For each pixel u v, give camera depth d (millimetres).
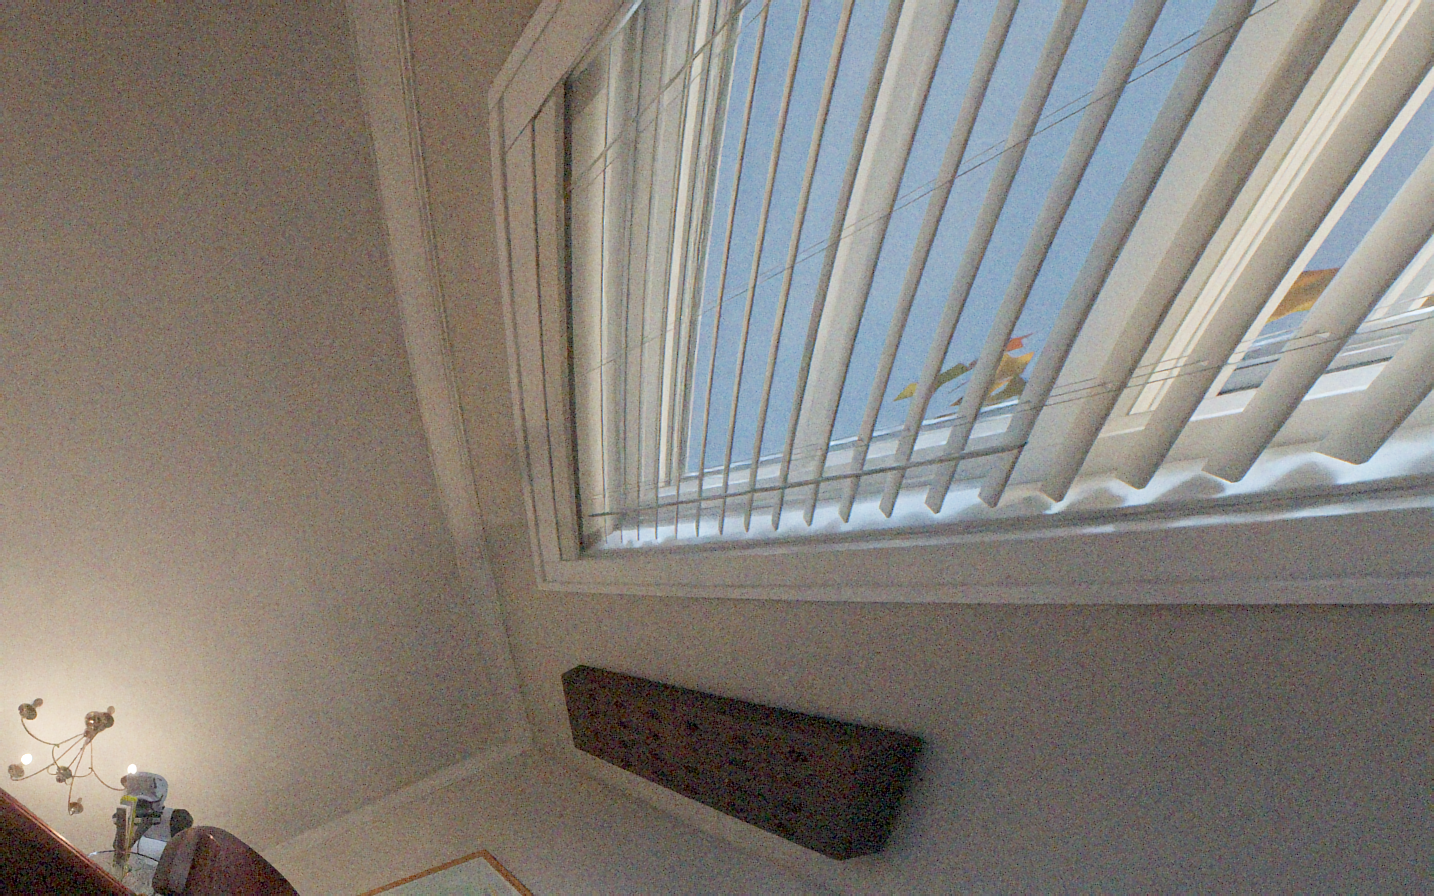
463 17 891
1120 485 597
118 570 1608
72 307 1229
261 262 1179
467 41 898
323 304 1217
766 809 1064
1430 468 486
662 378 857
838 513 779
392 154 1078
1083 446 587
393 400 1324
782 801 1028
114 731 2051
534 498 1192
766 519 869
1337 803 601
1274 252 493
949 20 546
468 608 1673
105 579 1628
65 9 1015
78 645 1789
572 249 881
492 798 1915
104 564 1597
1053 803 757
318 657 1799
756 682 985
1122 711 658
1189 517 554
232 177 1111
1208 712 617
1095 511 592
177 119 1073
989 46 544
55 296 1220
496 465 1274
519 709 1878
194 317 1232
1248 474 545
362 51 1025
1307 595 526
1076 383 589
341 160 1099
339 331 1244
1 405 1348
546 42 784
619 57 782
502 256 964
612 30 733
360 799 2289
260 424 1355
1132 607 609
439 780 2151
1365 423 502
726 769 1086
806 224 780
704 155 838
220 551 1562
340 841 2308
